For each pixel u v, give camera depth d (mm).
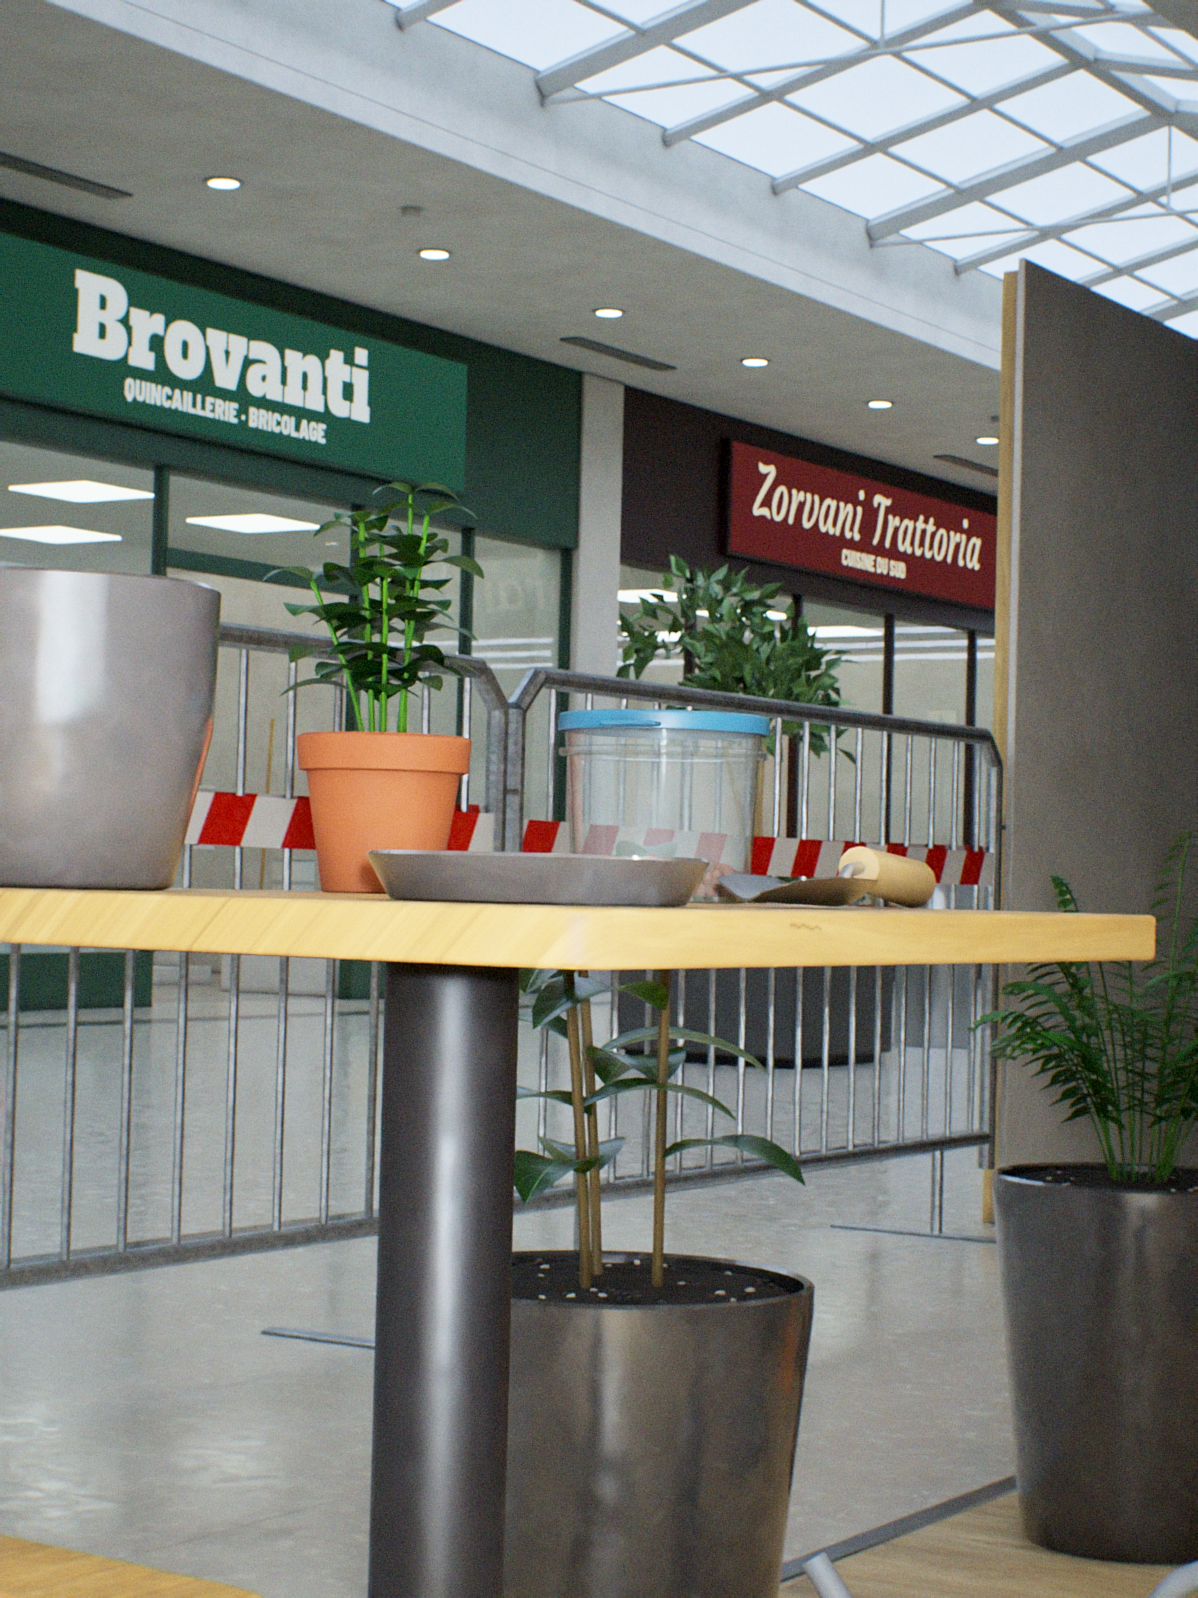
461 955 1250
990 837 6501
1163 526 7294
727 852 5491
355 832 1830
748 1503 2297
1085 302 6868
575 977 2363
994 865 6497
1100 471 6950
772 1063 5648
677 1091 2371
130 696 1515
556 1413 2249
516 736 4881
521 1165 2279
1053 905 6728
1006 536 6606
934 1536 3357
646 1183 5239
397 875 1353
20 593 1497
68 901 1386
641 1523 2252
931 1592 3089
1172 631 7349
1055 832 6736
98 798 1515
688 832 5369
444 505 1852
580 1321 2241
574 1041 2343
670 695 5293
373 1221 4530
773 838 5642
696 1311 2253
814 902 1549
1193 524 7469
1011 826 6536
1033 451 6620
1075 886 6836
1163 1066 3324
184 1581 1204
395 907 1272
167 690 1532
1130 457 7108
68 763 1505
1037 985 3330
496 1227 1601
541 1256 2558
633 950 1240
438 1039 1590
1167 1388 3228
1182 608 7407
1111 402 7005
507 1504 2270
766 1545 2325
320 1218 4439
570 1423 2247
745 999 5557
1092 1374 3246
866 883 1568
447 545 1914
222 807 4223
